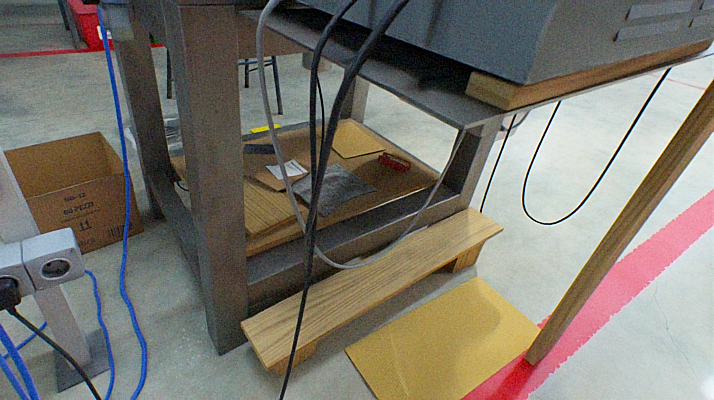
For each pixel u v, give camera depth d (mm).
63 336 807
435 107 292
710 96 588
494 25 269
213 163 633
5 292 598
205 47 529
